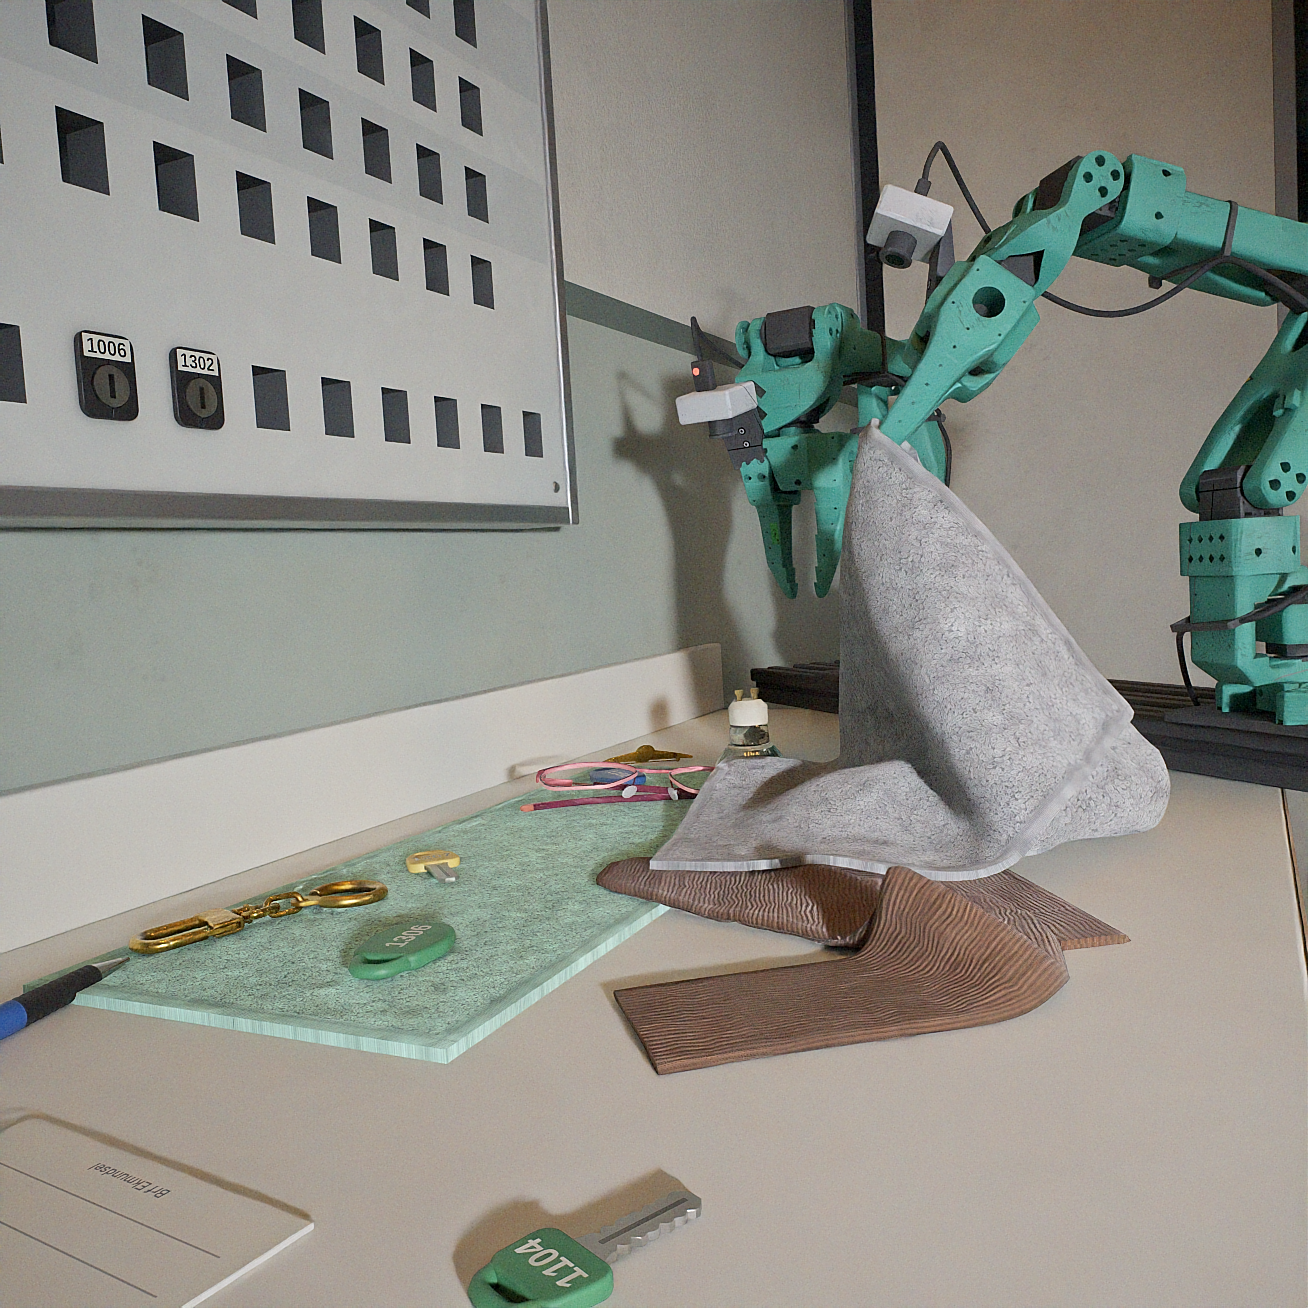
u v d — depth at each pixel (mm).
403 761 654
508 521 695
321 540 621
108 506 450
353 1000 361
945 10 1448
